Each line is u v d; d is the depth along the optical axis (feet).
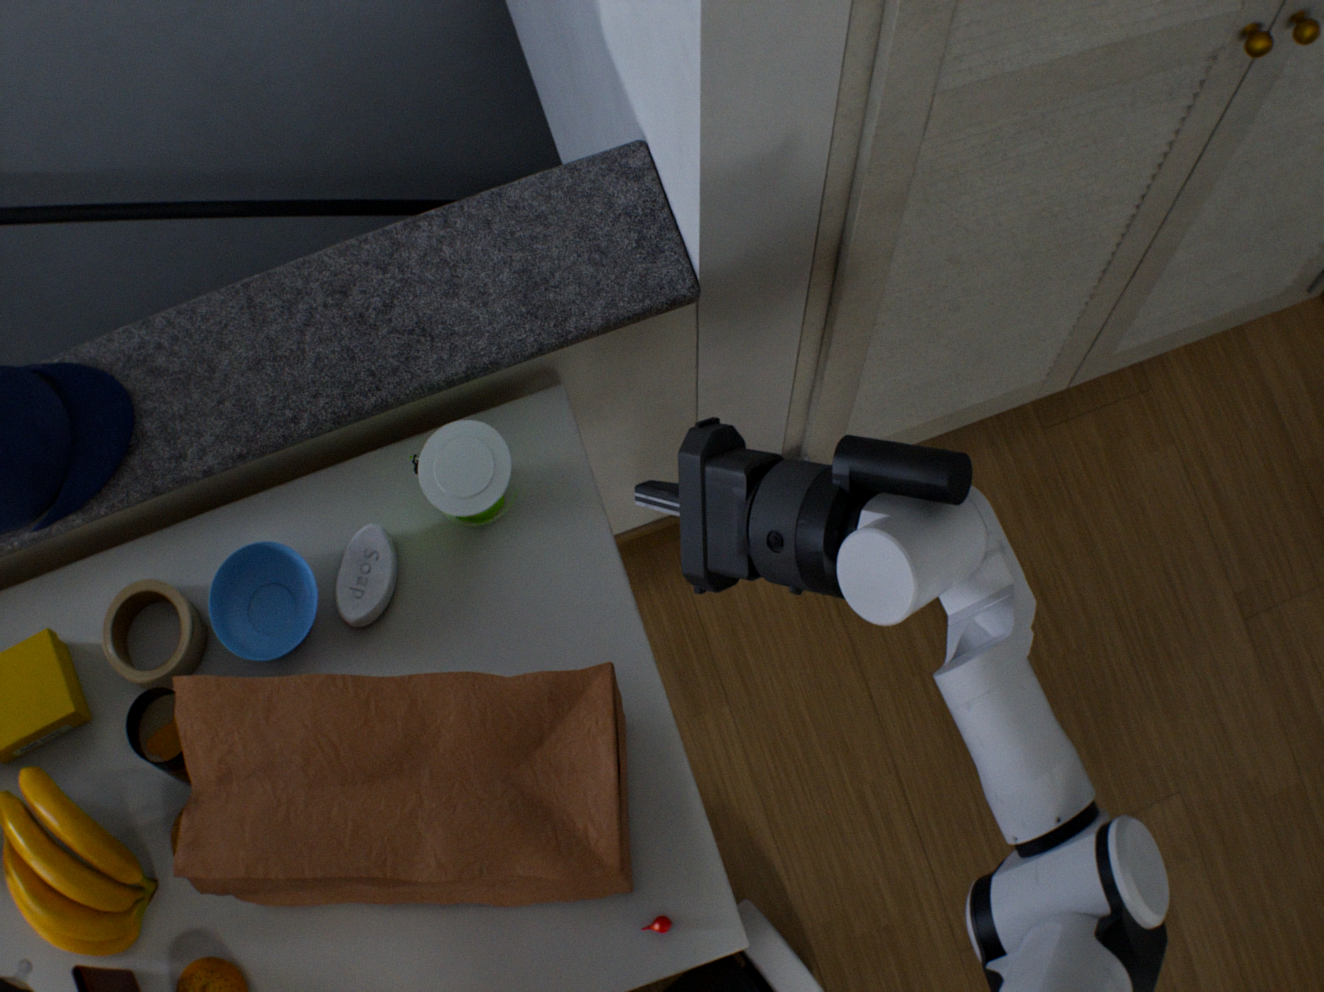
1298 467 7.356
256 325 4.841
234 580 4.761
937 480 3.365
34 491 4.585
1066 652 7.137
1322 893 6.765
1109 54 4.158
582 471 4.887
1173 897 6.797
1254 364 7.513
